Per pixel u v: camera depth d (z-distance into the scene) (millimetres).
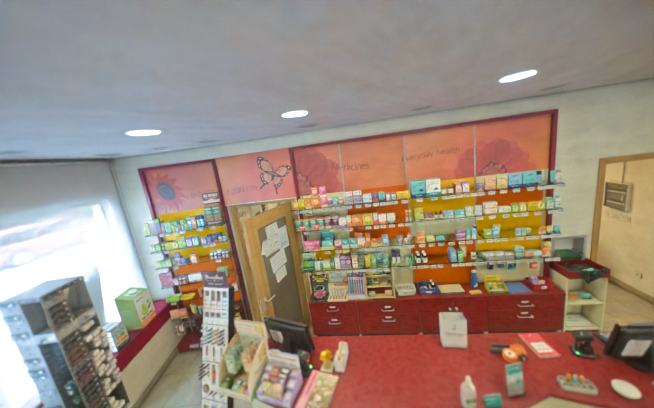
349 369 1787
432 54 934
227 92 1057
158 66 720
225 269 3364
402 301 3072
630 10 780
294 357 1698
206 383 1956
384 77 1156
